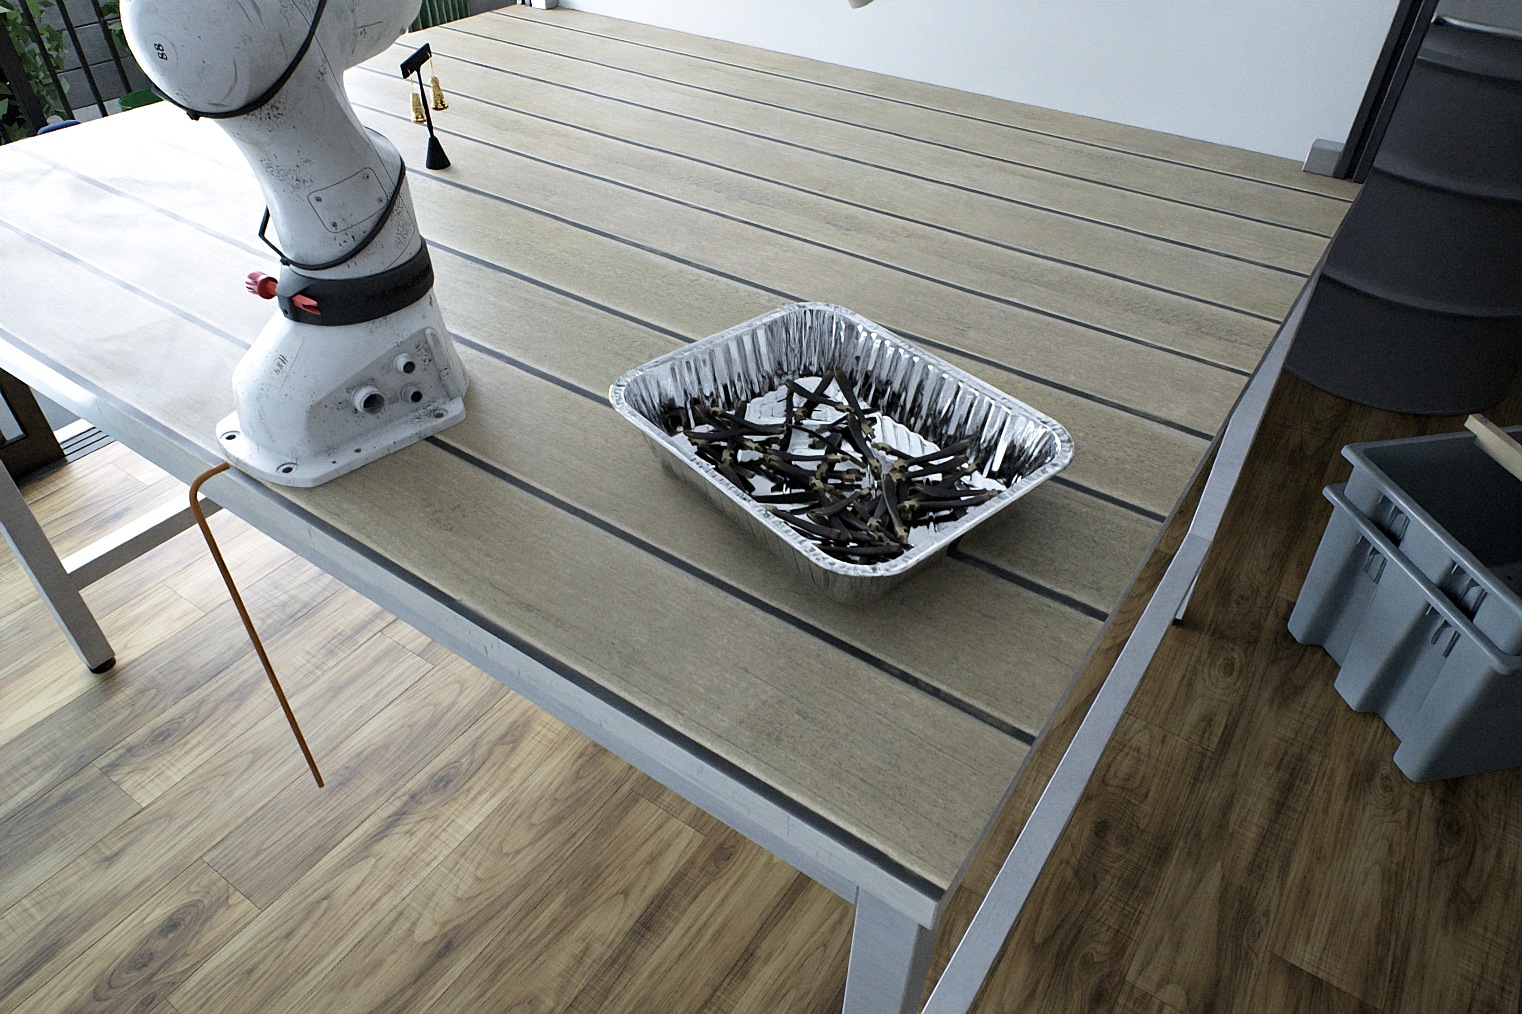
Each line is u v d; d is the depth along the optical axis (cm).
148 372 96.1
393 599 80.0
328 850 152.3
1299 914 146.0
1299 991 137.4
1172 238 121.8
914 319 105.7
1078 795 135.4
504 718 171.9
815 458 84.3
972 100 161.2
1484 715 151.7
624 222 123.7
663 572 75.4
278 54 66.4
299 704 173.8
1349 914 146.1
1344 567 173.0
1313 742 169.8
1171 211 128.1
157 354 98.7
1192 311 107.7
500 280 111.5
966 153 143.1
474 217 124.4
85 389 94.0
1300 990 137.5
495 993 136.0
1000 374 97.5
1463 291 226.7
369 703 174.1
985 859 152.3
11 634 185.6
